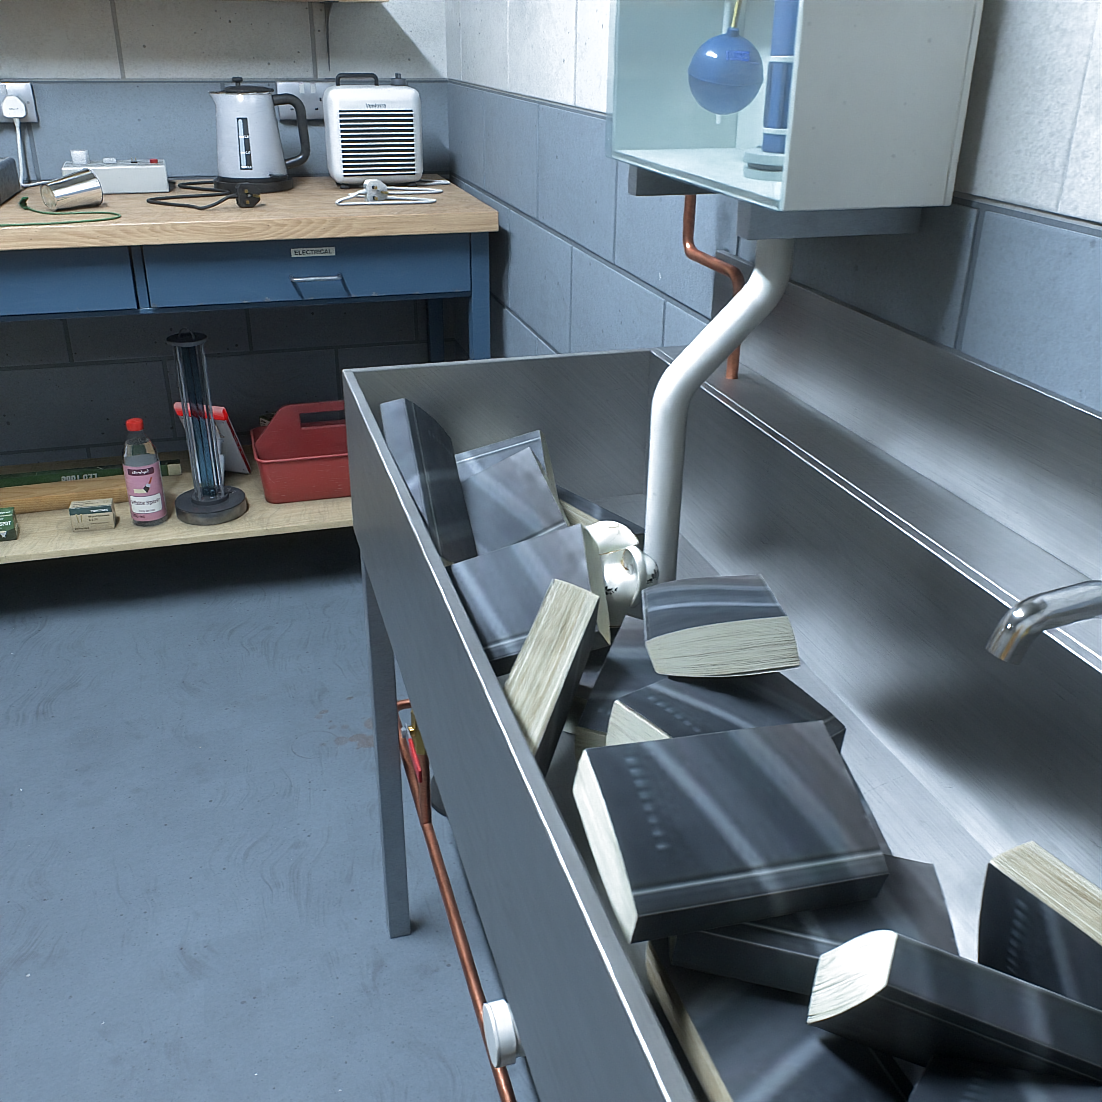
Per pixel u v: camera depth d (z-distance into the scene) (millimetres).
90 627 2515
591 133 1820
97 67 2583
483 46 2427
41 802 1952
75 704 2232
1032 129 855
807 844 685
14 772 2028
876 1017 586
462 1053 1486
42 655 2402
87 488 2622
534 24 2052
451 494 1137
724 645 838
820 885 674
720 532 1268
